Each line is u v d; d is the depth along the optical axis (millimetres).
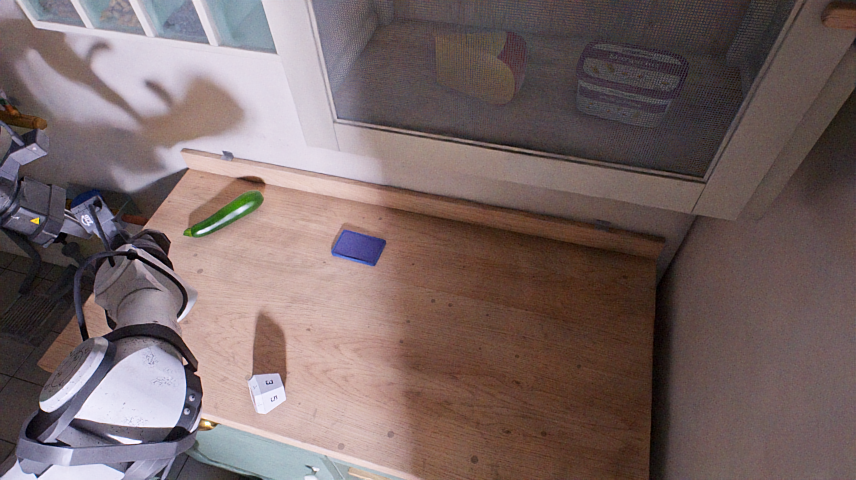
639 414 969
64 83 1311
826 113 512
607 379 1012
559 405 985
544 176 652
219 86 1166
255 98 1163
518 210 1207
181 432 535
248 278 1188
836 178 574
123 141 1436
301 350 1074
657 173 605
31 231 831
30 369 2018
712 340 841
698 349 897
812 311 567
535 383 1013
